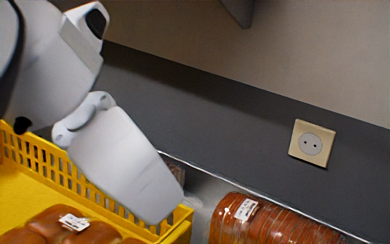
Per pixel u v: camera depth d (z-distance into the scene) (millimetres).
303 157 907
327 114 856
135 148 311
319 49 820
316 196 932
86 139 336
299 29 828
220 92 975
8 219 925
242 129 977
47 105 309
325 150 874
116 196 310
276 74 886
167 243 734
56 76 304
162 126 1106
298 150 908
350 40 784
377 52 766
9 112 310
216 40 935
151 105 1102
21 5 282
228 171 1040
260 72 904
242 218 846
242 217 847
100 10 379
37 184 1044
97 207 966
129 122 326
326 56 818
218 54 944
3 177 1055
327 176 902
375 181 849
